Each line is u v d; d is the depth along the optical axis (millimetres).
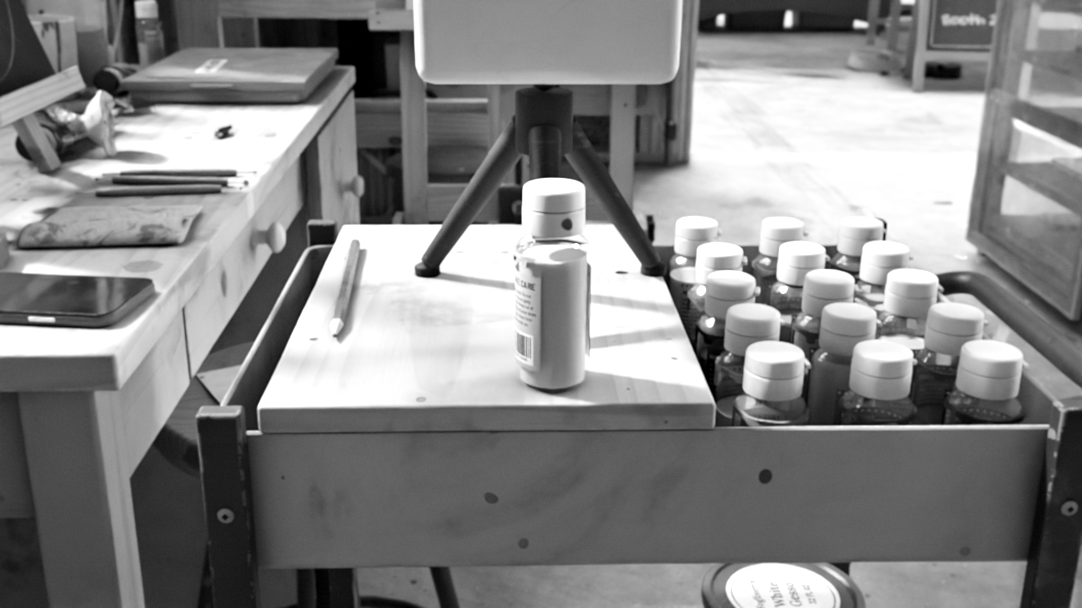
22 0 2231
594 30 570
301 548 556
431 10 564
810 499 556
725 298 664
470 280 700
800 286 759
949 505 559
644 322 634
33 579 1589
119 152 1161
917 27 6442
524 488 549
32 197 992
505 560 562
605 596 1768
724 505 555
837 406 623
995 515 562
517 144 641
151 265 818
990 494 558
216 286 992
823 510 558
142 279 760
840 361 625
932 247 3509
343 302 643
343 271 700
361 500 548
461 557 560
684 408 535
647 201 4007
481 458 543
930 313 624
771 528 560
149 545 1578
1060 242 3107
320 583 1202
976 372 565
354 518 551
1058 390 2512
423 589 1782
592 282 698
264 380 653
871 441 546
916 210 3913
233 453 524
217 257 898
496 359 583
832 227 3711
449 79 579
